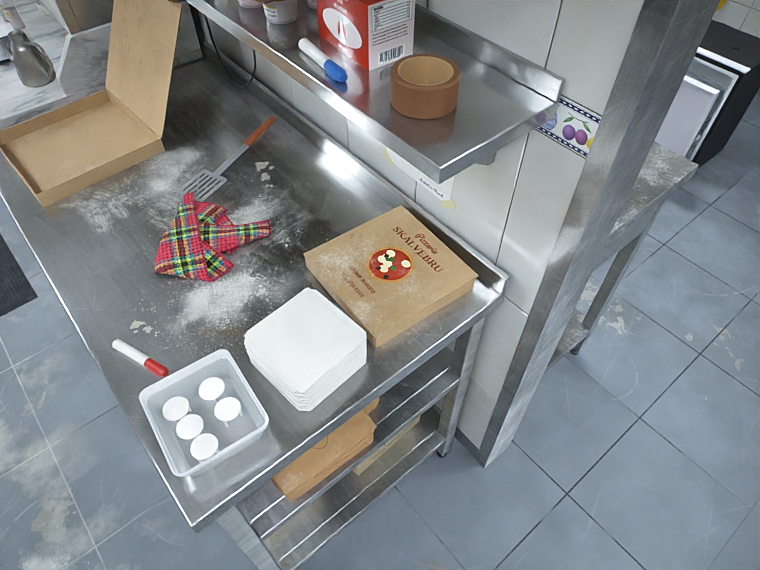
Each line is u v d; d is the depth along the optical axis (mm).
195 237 1153
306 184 1309
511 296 1145
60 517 1655
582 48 722
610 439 1817
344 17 826
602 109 746
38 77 1569
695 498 1693
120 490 1708
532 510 1671
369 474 1562
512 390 1342
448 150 714
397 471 1568
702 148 2532
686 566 1569
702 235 2428
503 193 996
